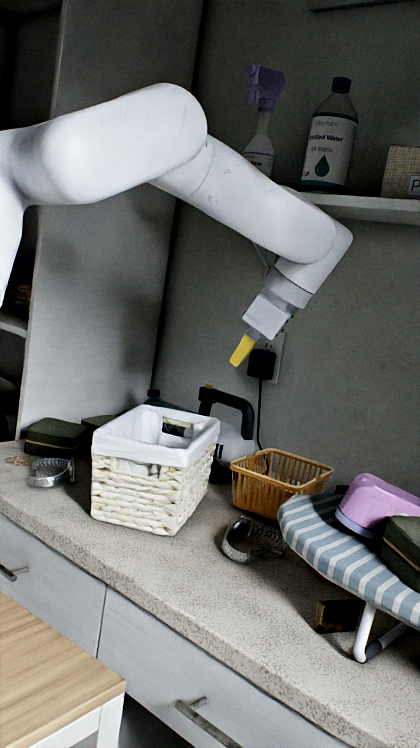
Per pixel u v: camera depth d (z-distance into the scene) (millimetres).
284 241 844
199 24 1515
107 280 1482
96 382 1525
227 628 796
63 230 1367
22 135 686
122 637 899
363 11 1267
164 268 1604
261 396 1450
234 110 1478
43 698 688
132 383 1612
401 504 823
